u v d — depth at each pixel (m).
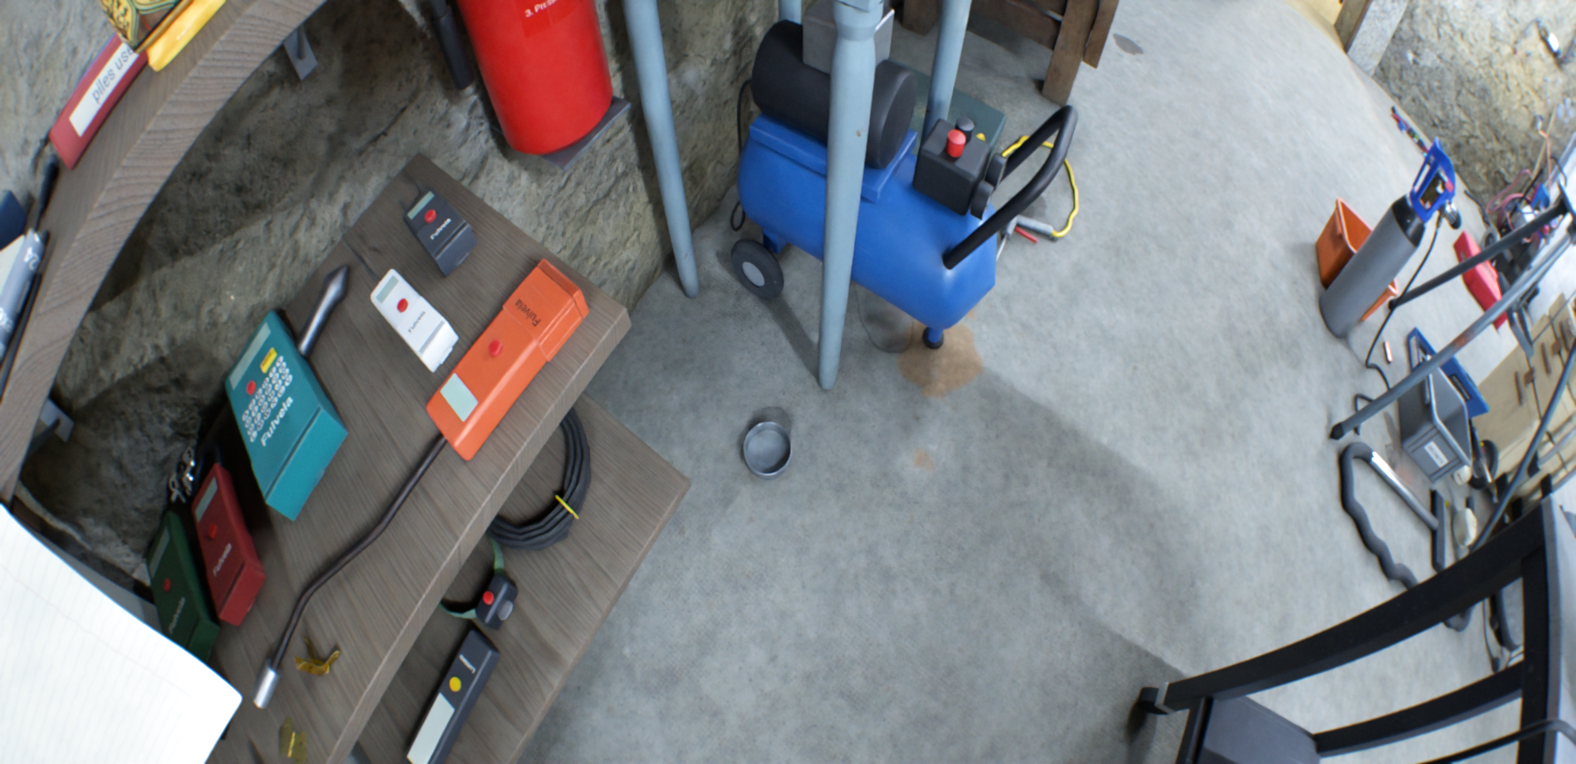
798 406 1.092
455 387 0.392
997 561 0.951
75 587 0.081
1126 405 1.086
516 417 0.413
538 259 0.484
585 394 0.797
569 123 0.597
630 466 0.748
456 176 0.652
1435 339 1.181
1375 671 0.738
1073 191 1.371
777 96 0.866
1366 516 0.884
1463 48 1.388
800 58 0.828
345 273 0.463
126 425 0.288
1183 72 1.725
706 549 0.968
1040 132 0.789
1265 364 1.131
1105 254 1.274
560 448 0.759
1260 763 0.555
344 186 0.501
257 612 0.321
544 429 0.418
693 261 1.128
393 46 0.479
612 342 0.459
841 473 1.032
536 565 0.683
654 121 0.844
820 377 1.084
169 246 0.304
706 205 1.286
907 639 0.896
